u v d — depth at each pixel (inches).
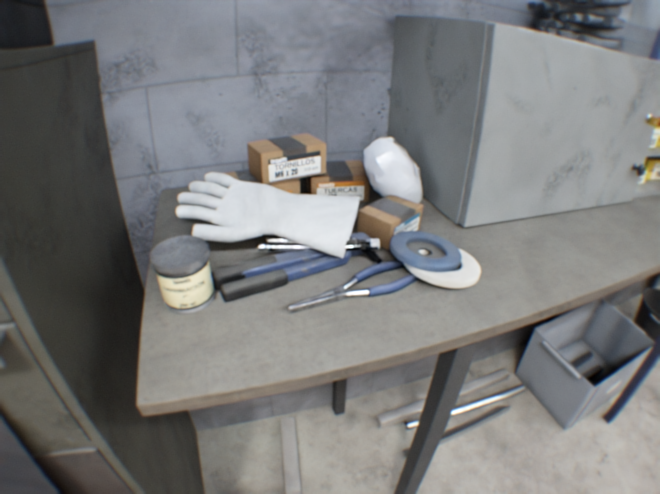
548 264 24.83
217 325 19.40
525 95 24.11
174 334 18.64
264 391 16.60
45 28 17.87
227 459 48.88
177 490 30.77
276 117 34.00
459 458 49.64
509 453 49.62
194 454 45.23
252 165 28.67
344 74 33.82
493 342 64.58
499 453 49.79
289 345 18.47
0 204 11.88
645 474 43.83
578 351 66.35
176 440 37.15
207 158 33.85
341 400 54.72
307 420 55.49
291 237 23.39
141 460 23.55
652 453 46.40
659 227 30.55
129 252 34.02
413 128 32.98
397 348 18.46
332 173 30.89
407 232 25.50
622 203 34.79
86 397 17.41
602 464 45.85
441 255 23.99
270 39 30.23
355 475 47.82
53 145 17.62
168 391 15.62
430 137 30.63
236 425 53.94
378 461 49.72
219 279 21.45
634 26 40.27
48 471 18.10
